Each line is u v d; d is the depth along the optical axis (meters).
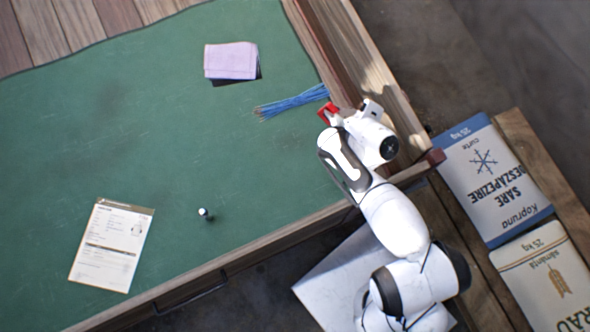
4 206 1.596
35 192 1.611
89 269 1.539
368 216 1.025
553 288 2.072
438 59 2.690
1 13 1.808
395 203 0.983
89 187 1.619
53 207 1.597
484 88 2.642
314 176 1.643
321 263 1.611
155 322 2.259
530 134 2.414
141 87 1.729
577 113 2.215
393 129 1.418
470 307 2.165
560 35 2.112
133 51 1.771
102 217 1.588
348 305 1.573
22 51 1.764
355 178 1.052
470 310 2.162
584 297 2.063
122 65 1.754
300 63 1.768
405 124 1.313
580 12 1.962
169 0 1.838
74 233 1.574
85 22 1.804
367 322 1.197
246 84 1.740
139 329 2.249
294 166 1.652
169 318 2.266
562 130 2.357
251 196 1.619
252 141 1.676
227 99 1.721
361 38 1.350
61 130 1.677
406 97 1.295
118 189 1.619
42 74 1.737
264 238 1.178
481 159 2.237
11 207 1.595
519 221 2.178
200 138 1.677
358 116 1.277
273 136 1.683
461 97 2.624
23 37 1.784
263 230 1.585
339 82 1.744
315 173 1.646
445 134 2.325
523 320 2.153
